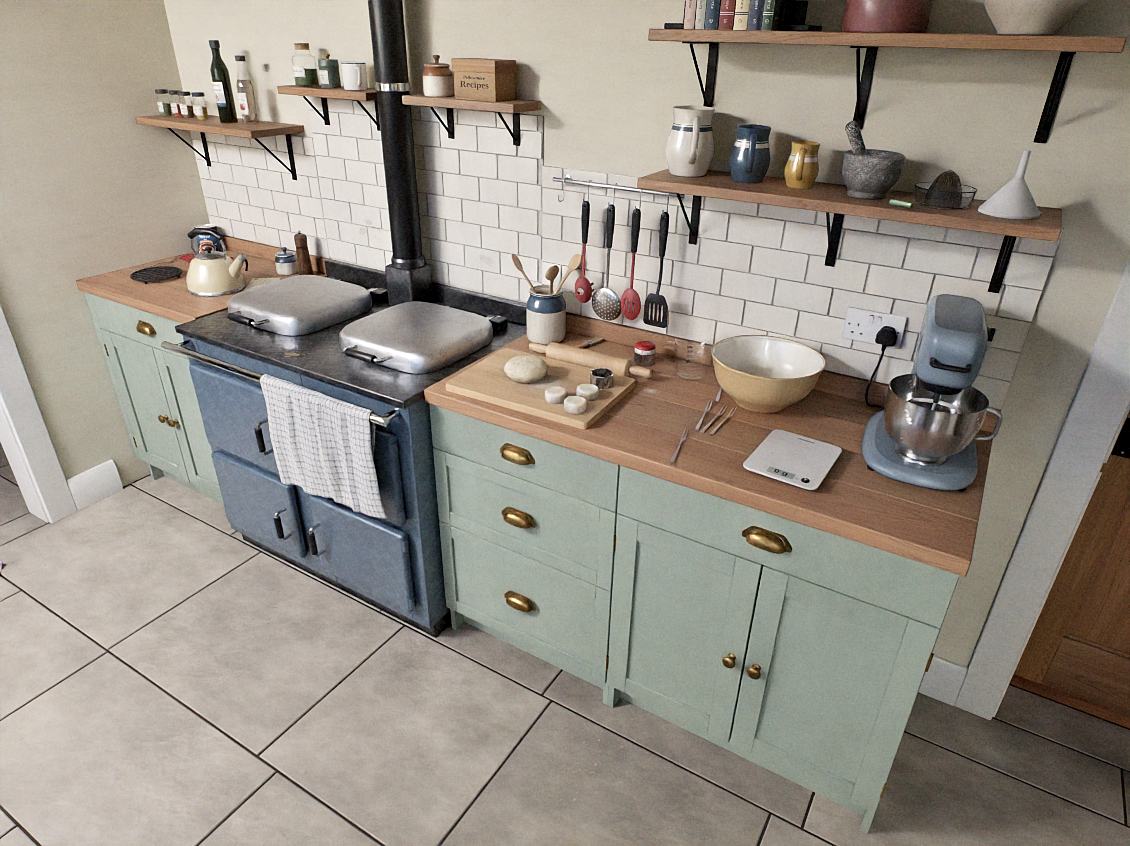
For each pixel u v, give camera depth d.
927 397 1.684
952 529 1.458
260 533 2.604
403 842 1.795
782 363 2.003
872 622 1.552
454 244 2.492
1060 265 1.619
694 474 1.624
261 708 2.139
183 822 1.830
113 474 3.070
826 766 1.797
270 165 2.813
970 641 2.099
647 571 1.847
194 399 2.696
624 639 1.982
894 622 1.524
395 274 2.494
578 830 1.830
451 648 2.364
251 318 2.361
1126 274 1.549
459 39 2.176
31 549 2.762
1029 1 1.316
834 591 1.573
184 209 3.054
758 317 2.026
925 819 1.873
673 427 1.814
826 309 1.919
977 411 1.595
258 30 2.580
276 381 2.084
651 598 1.878
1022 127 1.555
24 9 2.409
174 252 3.065
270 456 2.355
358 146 2.540
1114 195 1.521
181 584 2.605
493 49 2.131
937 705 2.193
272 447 2.326
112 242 2.841
